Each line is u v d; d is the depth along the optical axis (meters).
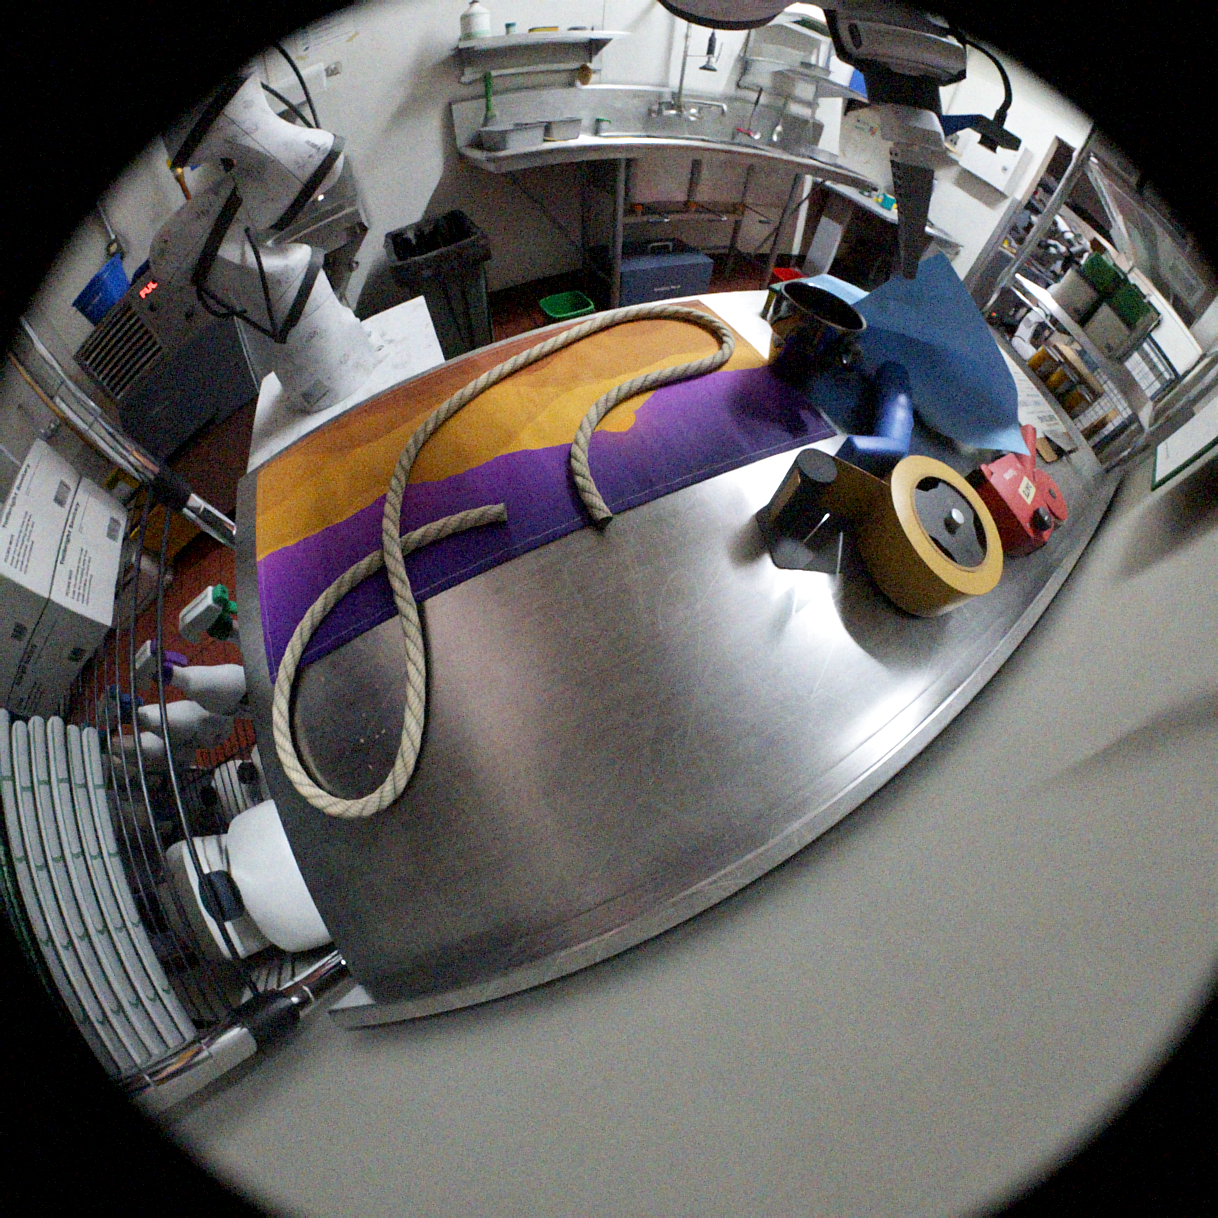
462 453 0.264
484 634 0.230
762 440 0.282
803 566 0.252
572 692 0.224
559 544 0.248
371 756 0.205
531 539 0.247
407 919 0.179
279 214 0.167
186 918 0.095
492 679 0.223
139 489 0.163
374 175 0.660
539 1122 0.063
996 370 0.241
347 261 0.951
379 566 0.230
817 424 0.293
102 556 0.123
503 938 0.182
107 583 0.129
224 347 0.643
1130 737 0.070
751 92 0.676
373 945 0.171
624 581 0.244
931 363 0.309
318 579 0.232
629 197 0.962
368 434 0.268
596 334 0.310
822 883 0.148
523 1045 0.110
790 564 0.252
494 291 1.482
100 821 0.083
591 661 0.229
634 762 0.215
